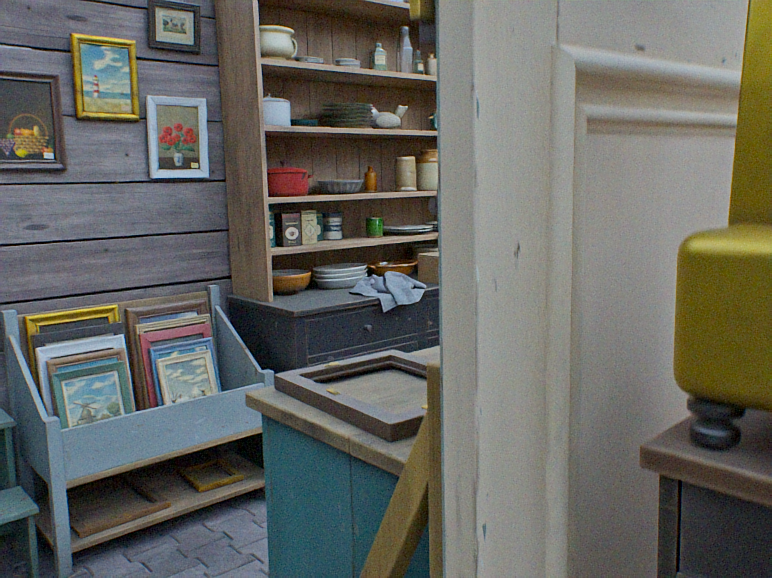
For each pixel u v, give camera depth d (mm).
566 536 702
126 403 2516
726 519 555
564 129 639
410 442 853
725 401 549
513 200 622
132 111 2608
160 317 2729
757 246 515
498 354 630
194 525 2510
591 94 690
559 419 680
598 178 724
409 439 863
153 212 2714
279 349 2677
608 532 805
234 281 2930
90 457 2223
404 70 3414
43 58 2422
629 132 749
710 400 566
